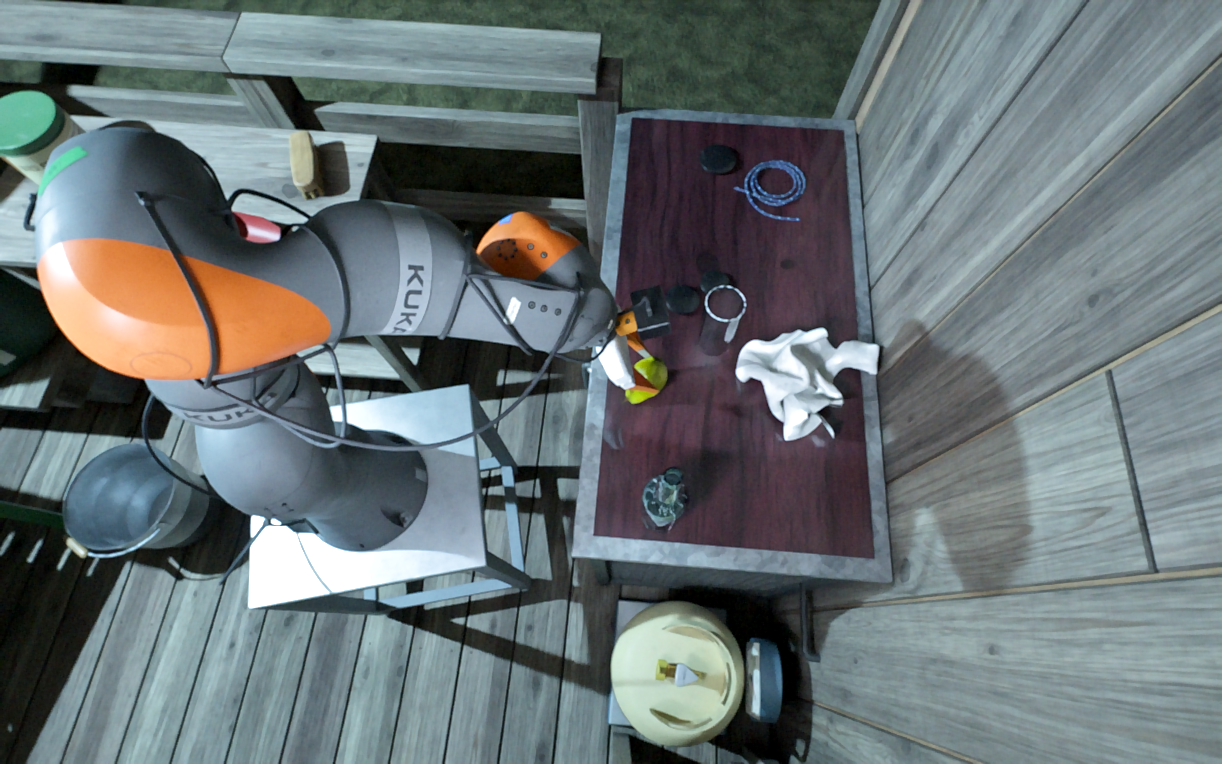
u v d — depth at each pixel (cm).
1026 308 69.8
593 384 110.2
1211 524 46.0
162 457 175.2
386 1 271.6
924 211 97.3
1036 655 63.6
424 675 170.5
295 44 126.5
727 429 106.7
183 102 144.3
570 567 181.2
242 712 167.1
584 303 70.0
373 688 169.3
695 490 102.8
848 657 114.9
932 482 88.3
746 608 177.0
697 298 115.0
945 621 81.8
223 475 78.6
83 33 127.6
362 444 55.0
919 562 90.3
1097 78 61.2
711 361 111.5
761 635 174.4
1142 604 51.2
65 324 44.4
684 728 131.8
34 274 137.3
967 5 88.7
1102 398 57.4
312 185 128.4
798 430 103.5
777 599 169.8
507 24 266.3
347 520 105.4
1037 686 63.1
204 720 166.4
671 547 99.7
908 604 92.6
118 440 195.6
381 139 150.4
